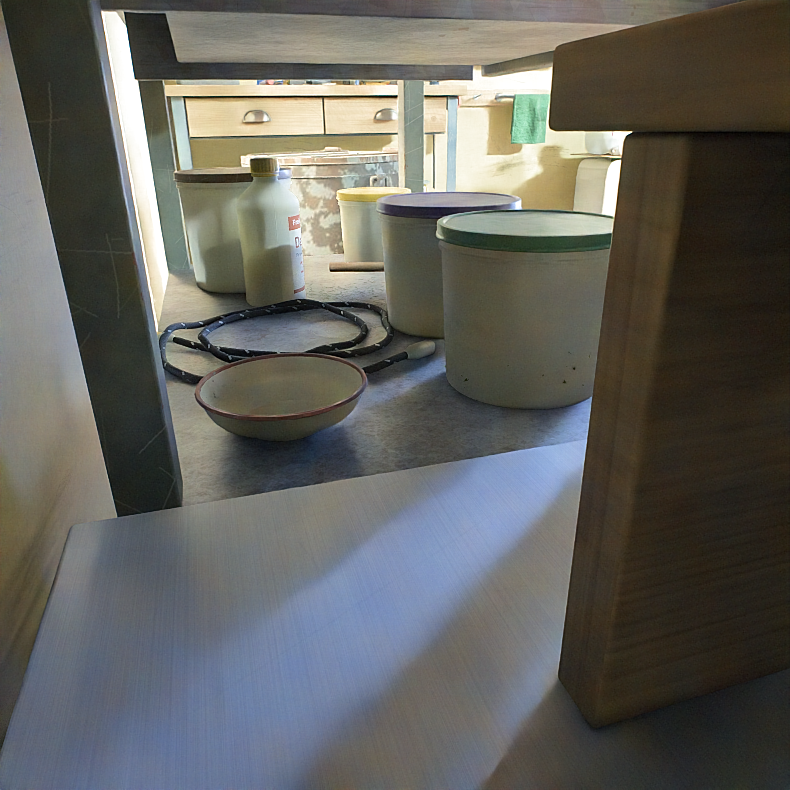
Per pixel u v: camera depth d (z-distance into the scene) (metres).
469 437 0.433
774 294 0.143
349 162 1.561
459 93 2.368
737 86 0.101
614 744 0.184
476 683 0.205
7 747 0.186
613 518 0.162
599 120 0.137
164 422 0.332
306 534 0.283
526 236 0.412
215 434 0.443
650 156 0.132
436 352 0.597
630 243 0.142
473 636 0.224
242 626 0.231
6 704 0.280
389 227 0.614
